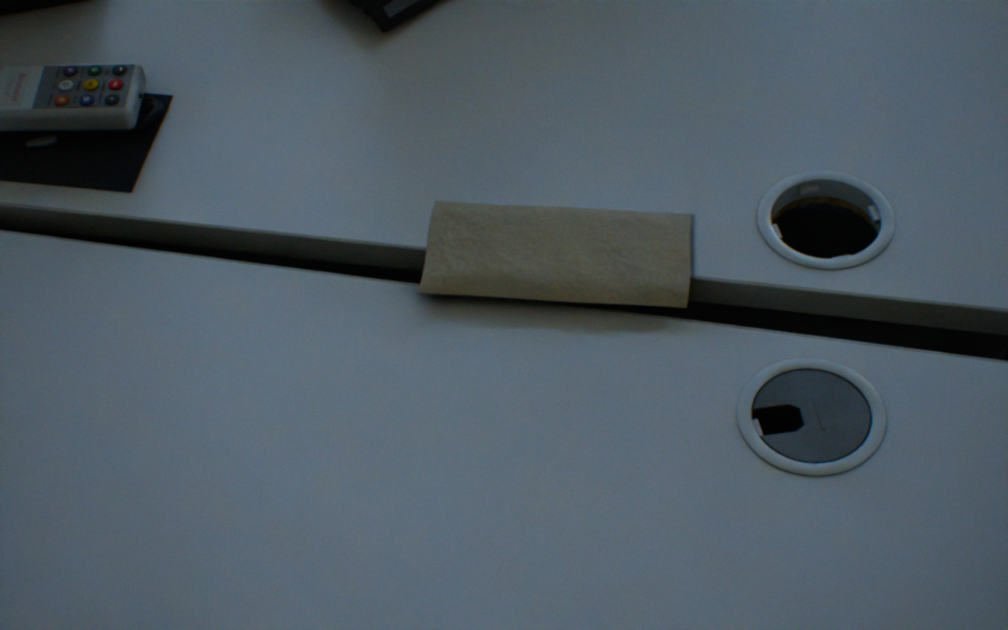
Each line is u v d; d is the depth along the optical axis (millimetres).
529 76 1325
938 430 1101
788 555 1047
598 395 1134
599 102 1302
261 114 1314
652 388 1135
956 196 1219
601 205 1233
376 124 1300
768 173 1244
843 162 1247
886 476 1080
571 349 1160
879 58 1316
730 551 1051
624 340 1162
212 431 1132
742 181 1240
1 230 1261
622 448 1105
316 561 1063
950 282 1169
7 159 1296
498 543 1064
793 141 1264
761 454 1094
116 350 1181
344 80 1333
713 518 1067
